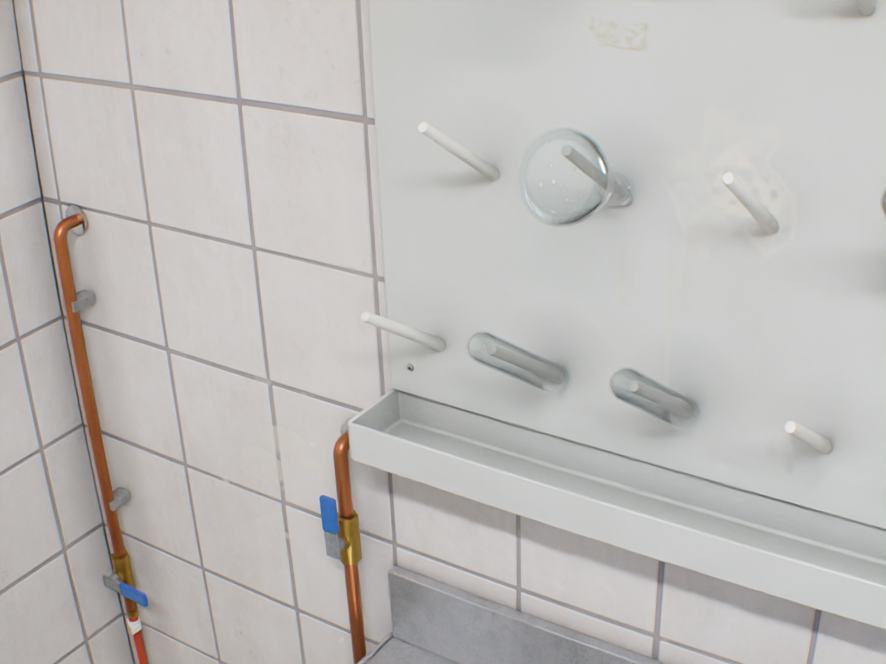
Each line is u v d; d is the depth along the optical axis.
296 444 1.314
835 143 0.846
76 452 1.532
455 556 1.245
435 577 1.274
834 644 1.027
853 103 0.827
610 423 1.054
